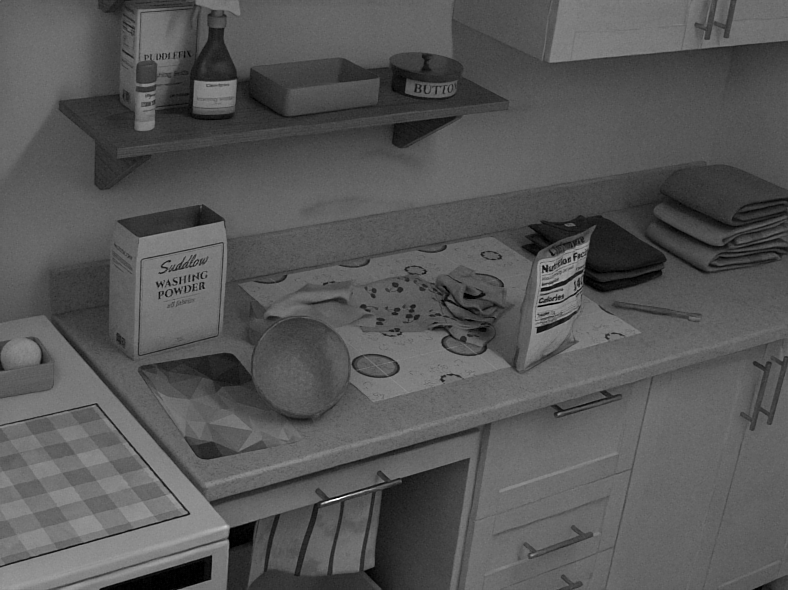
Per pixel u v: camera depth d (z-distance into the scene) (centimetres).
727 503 317.7
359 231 294.0
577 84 315.8
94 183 254.2
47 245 254.5
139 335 245.8
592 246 304.1
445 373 256.0
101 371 243.8
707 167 325.1
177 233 242.4
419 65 267.0
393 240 300.7
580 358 267.6
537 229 308.5
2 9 230.4
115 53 246.1
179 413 233.2
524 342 257.5
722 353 281.9
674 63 331.7
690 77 337.1
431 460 251.7
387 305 276.6
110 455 209.2
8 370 218.4
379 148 290.4
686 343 278.4
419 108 260.6
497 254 306.8
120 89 244.3
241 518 230.4
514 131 310.7
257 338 256.3
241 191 274.7
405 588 288.1
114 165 245.1
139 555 189.6
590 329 278.8
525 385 255.6
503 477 267.1
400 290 278.8
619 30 271.7
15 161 243.7
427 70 264.6
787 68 328.9
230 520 229.1
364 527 260.6
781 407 315.2
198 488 217.4
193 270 247.5
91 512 195.8
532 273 251.8
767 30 297.6
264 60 264.9
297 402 240.0
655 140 339.4
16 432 211.8
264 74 256.5
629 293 296.7
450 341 267.5
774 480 327.4
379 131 288.4
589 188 329.7
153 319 246.2
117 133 231.6
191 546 194.5
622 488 290.5
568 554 289.4
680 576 321.0
